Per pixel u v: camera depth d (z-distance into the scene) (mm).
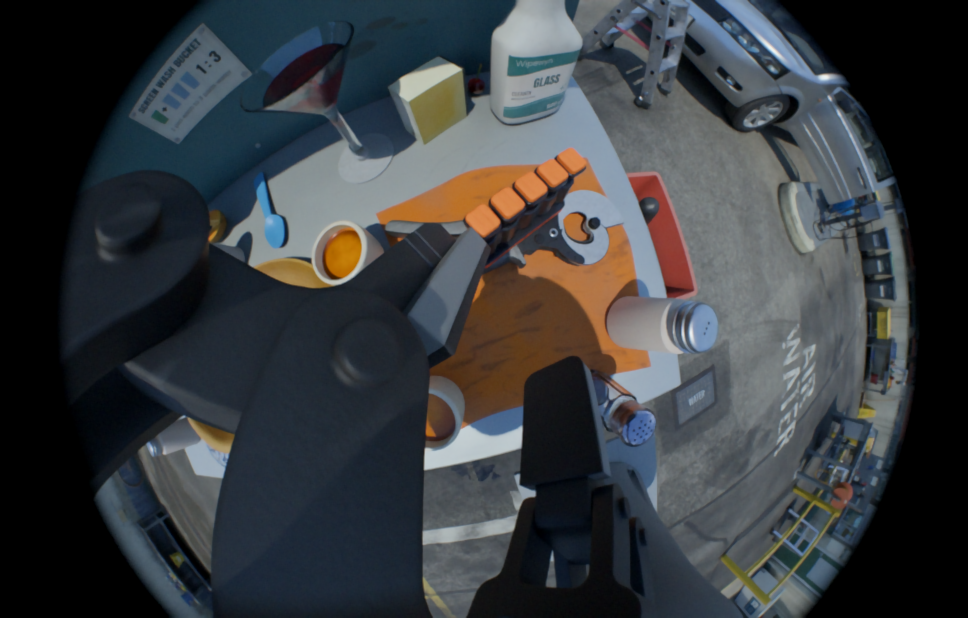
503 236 173
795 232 1098
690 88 1149
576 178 236
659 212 505
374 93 217
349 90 197
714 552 1254
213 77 74
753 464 1229
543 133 236
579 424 54
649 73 894
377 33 136
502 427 242
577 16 1121
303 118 204
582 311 240
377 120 232
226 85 95
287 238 234
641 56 1138
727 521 1242
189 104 76
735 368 1200
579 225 237
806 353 1219
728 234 1179
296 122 204
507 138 235
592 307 240
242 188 230
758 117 911
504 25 117
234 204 231
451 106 204
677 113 1155
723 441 1210
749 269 1187
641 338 183
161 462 1149
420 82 164
